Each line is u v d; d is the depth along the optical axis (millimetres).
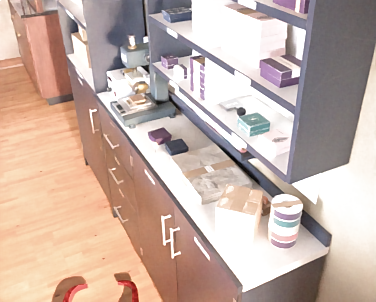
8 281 2384
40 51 3898
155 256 2058
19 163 3368
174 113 2089
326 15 875
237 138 1276
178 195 1569
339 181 1223
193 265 1570
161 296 2276
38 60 3929
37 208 2905
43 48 3897
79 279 2385
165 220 1746
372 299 1227
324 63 939
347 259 1281
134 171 1996
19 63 5115
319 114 1014
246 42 1196
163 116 2068
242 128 1282
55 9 3811
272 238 1340
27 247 2600
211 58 1293
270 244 1353
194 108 1733
